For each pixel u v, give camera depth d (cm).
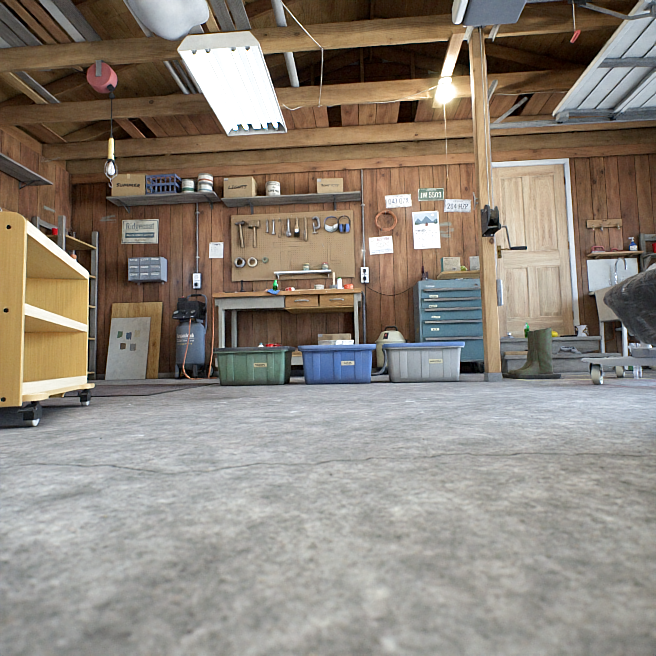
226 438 101.0
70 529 47.0
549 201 507.1
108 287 537.4
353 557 38.8
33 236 134.9
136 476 68.6
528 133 473.9
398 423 118.3
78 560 39.5
